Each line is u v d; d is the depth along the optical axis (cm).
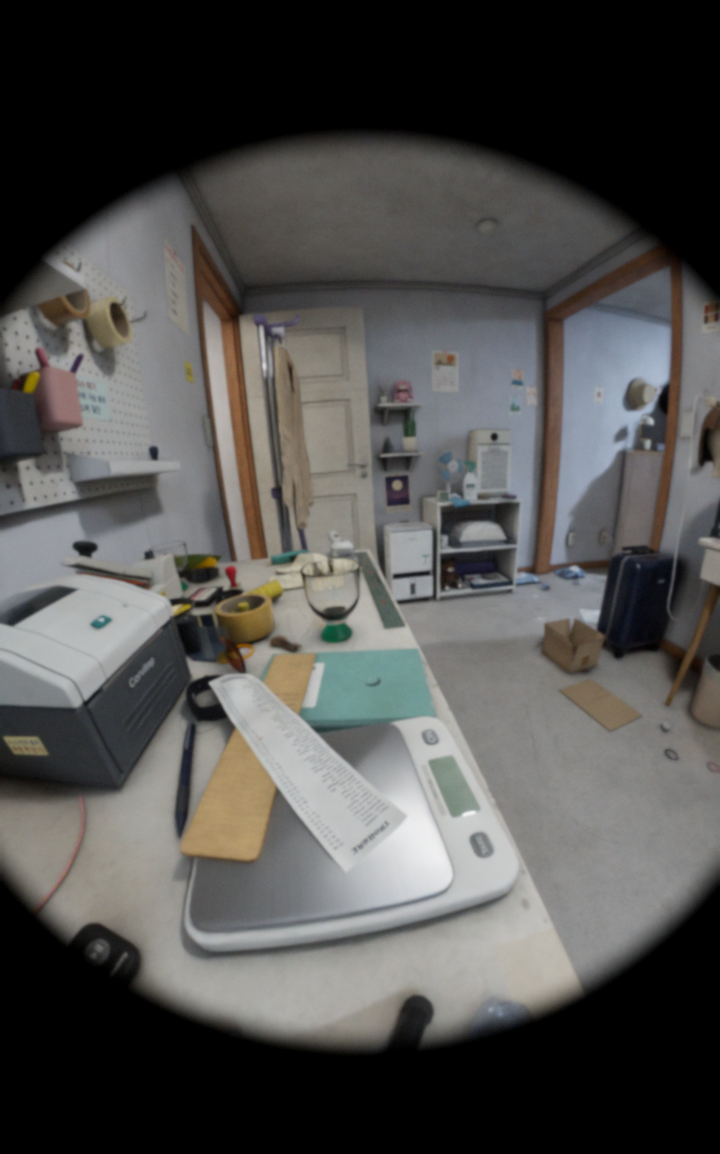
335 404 215.1
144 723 32.0
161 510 93.4
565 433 253.3
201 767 30.1
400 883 17.8
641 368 236.8
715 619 130.4
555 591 252.1
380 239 153.1
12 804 23.8
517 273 184.9
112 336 56.2
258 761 27.0
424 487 259.5
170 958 14.9
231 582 74.4
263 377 102.7
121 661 29.7
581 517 281.1
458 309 213.9
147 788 27.4
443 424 243.6
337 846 20.2
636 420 253.2
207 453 134.6
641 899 61.5
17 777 26.8
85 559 44.8
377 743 29.1
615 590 156.4
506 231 141.4
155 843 22.4
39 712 23.2
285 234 142.4
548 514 270.9
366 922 16.2
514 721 129.6
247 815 22.2
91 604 32.3
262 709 34.8
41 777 26.2
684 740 105.0
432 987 13.8
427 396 235.3
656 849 72.1
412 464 244.6
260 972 14.8
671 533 152.3
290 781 25.2
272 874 18.5
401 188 113.3
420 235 149.6
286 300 202.3
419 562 237.4
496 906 17.6
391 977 14.5
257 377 202.9
